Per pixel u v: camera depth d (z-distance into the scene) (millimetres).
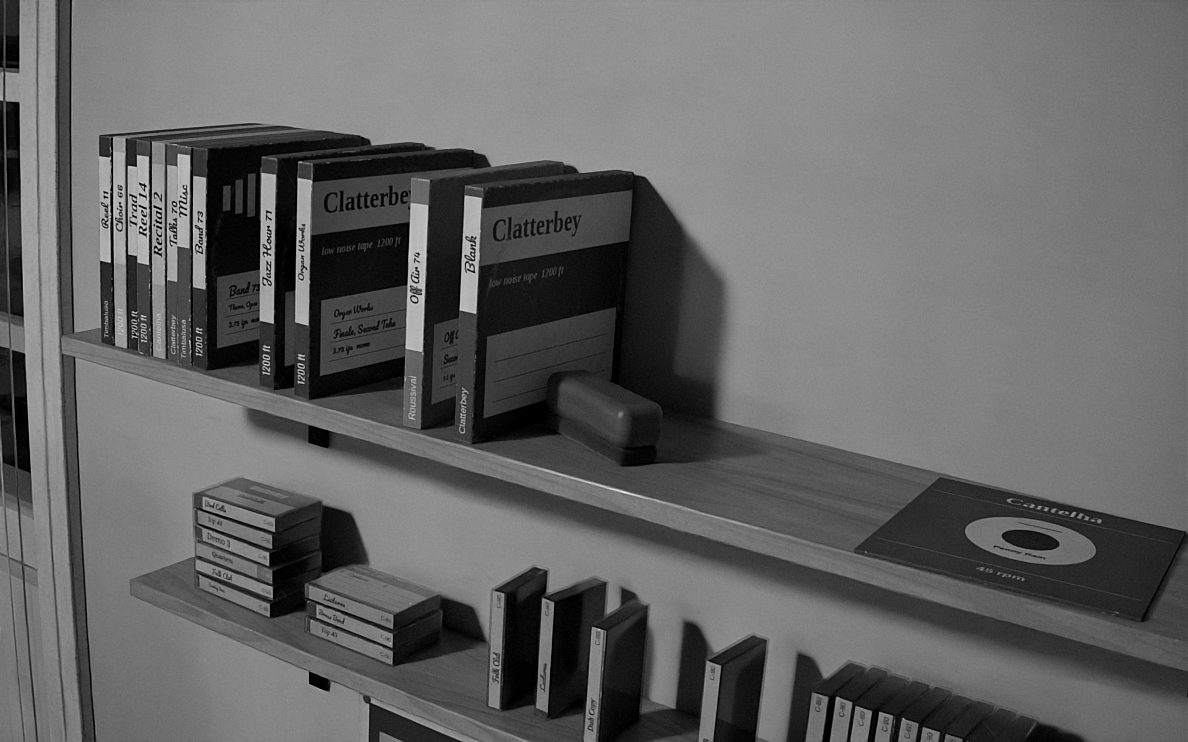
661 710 1261
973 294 1042
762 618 1201
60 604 1722
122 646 1697
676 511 980
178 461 1563
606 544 1271
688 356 1185
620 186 1152
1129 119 952
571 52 1181
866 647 1154
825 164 1083
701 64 1120
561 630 1214
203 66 1416
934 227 1047
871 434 1112
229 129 1312
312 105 1347
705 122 1129
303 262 1128
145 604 1653
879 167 1060
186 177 1181
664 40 1132
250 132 1294
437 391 1108
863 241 1080
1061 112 977
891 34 1031
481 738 1221
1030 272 1015
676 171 1153
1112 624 830
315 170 1104
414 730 1451
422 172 1199
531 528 1313
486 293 1047
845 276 1094
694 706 1258
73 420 1646
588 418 1067
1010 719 1045
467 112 1251
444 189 1060
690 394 1192
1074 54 962
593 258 1145
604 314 1175
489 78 1231
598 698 1170
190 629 1616
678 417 1177
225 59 1397
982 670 1102
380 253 1183
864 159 1065
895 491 1035
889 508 999
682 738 1215
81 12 1502
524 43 1204
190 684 1639
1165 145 942
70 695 1756
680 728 1232
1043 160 991
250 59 1378
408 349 1087
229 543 1391
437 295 1081
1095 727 1060
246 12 1368
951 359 1063
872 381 1101
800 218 1104
